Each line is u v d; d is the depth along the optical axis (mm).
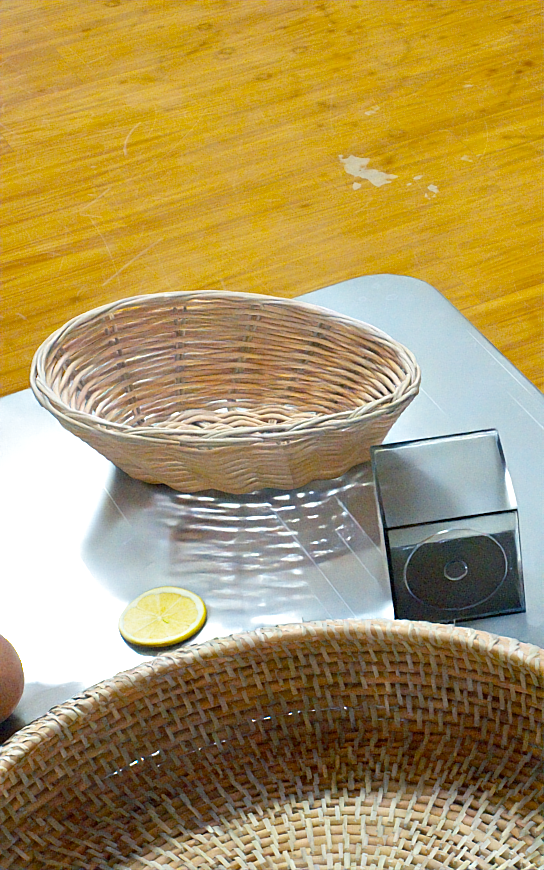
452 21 3631
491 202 3151
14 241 3153
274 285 3011
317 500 1392
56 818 1167
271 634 1153
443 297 1573
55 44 3662
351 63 3533
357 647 1199
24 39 3685
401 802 1158
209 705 1203
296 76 3509
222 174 3270
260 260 3066
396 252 3059
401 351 1408
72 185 3273
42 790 1165
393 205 3163
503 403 1462
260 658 1198
